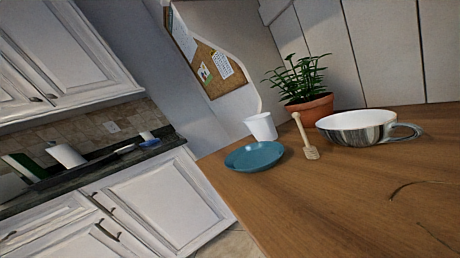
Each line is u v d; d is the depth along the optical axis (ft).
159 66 3.965
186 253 2.604
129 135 3.763
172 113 4.201
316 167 0.694
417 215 0.373
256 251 2.533
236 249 2.684
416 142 0.630
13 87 2.179
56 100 2.386
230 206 0.636
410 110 0.928
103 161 2.253
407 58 0.886
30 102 2.265
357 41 1.013
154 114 3.972
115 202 2.078
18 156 2.687
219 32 1.242
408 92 0.971
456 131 0.613
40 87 2.296
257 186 0.706
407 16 0.797
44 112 2.303
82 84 2.499
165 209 2.381
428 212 0.371
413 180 0.467
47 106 2.347
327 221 0.434
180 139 2.344
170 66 4.082
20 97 2.231
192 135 4.498
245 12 1.332
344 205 0.464
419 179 0.464
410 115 0.867
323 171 0.651
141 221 2.248
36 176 2.648
